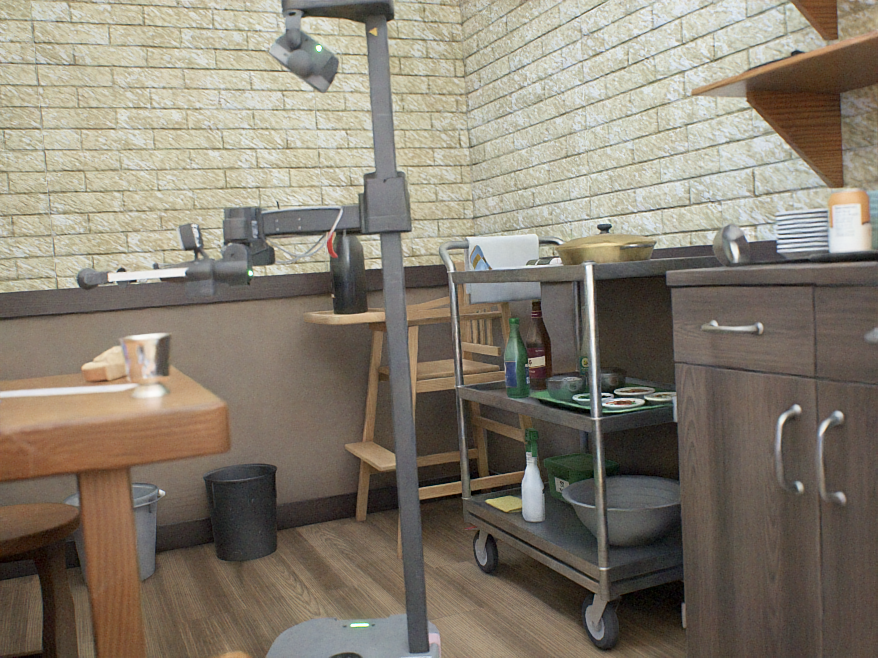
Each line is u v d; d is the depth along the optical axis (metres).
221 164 2.919
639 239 1.945
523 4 2.843
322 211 1.611
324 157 3.064
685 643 1.949
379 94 1.557
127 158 2.796
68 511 1.770
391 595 2.359
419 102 3.204
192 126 2.875
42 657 1.801
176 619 2.284
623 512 1.967
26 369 2.699
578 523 2.246
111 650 1.205
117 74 2.772
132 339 1.252
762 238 1.958
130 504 1.184
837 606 1.343
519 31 2.868
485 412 3.368
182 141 2.864
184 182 2.872
